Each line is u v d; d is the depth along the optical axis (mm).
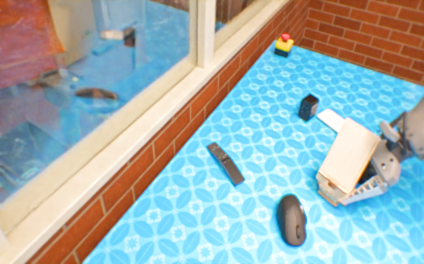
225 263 674
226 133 993
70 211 682
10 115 2343
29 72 1431
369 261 689
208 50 1122
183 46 1629
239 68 1439
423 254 706
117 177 827
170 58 1707
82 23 2850
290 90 1193
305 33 2633
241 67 1460
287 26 2043
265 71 1294
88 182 729
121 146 822
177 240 710
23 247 605
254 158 914
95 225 803
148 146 921
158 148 979
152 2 1640
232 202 794
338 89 1211
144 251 688
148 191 811
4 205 674
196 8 1031
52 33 1404
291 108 1106
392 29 2253
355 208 794
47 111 2395
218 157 884
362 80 1269
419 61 2249
